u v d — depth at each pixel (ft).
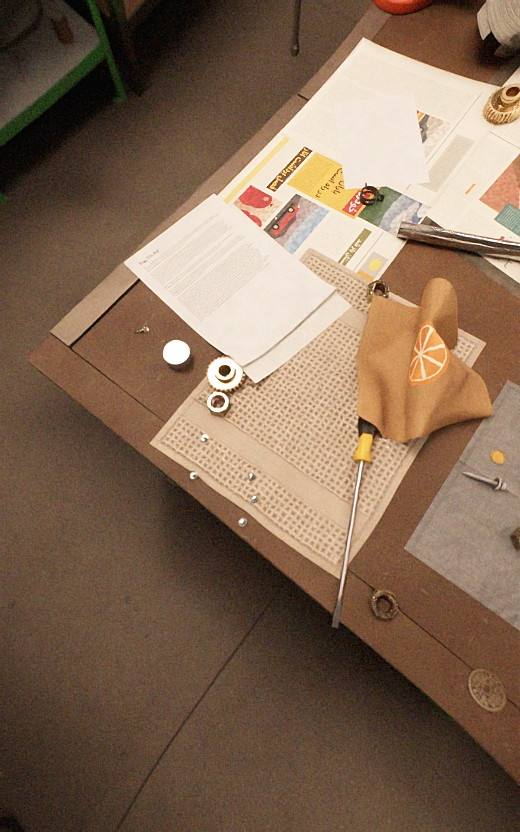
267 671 4.280
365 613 1.872
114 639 4.427
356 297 2.369
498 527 1.961
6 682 4.357
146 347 2.332
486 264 2.411
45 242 6.083
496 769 4.019
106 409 2.225
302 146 2.744
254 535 1.993
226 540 4.689
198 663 4.326
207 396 2.217
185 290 2.434
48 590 4.604
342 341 2.287
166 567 4.627
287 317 2.339
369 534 1.967
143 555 4.677
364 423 2.043
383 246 2.478
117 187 6.353
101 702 4.259
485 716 1.748
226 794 4.006
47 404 5.292
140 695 4.261
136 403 2.229
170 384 2.256
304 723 4.133
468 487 2.023
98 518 4.823
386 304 2.281
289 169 2.689
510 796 3.980
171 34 7.273
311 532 1.980
